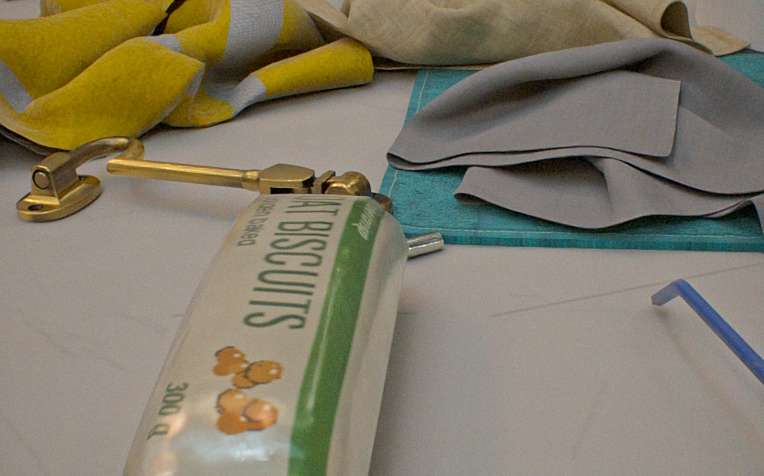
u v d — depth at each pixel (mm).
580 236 583
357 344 417
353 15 766
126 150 651
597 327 521
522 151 643
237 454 362
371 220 487
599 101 668
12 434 470
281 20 767
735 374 485
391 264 488
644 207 576
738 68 770
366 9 767
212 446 363
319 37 799
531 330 521
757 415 461
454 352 509
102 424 474
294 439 362
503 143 651
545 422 464
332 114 741
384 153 687
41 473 448
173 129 731
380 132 714
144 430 377
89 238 612
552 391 481
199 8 802
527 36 773
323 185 596
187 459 362
